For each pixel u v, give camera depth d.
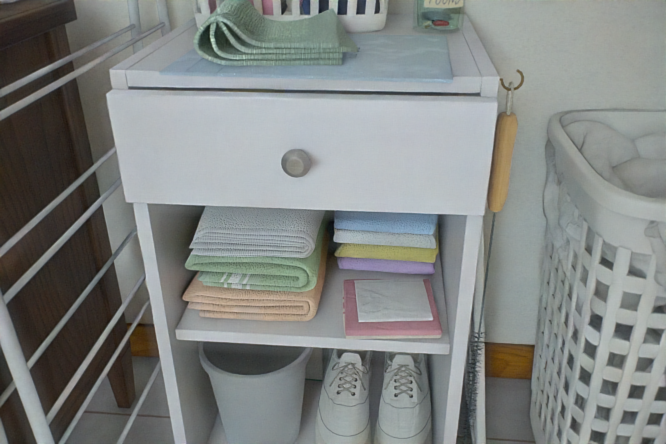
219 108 0.649
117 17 1.017
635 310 0.775
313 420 1.077
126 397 1.195
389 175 0.667
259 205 0.699
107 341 1.094
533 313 1.210
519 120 1.033
